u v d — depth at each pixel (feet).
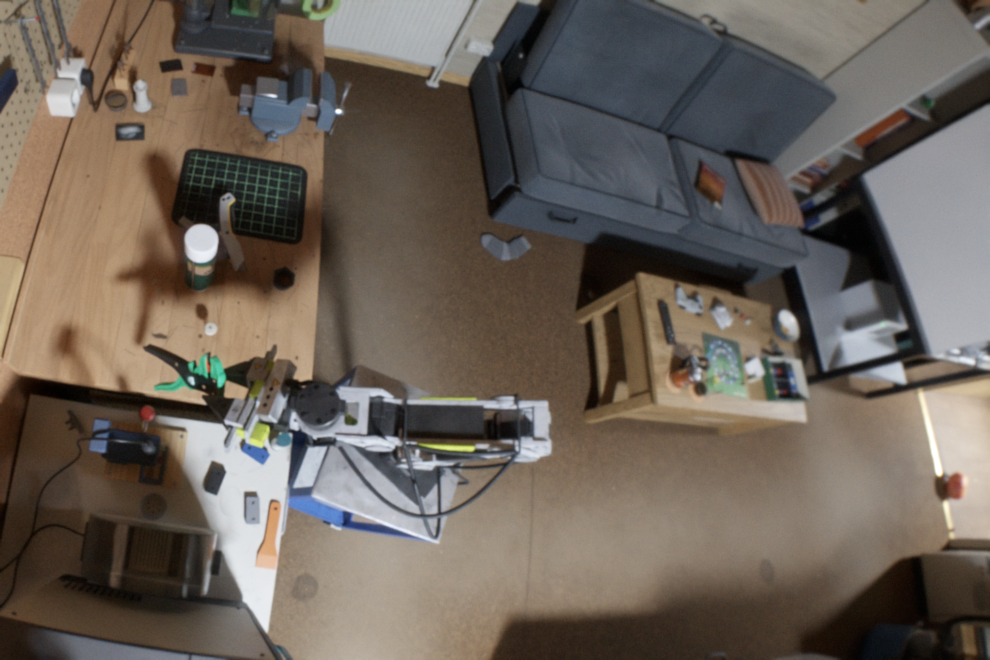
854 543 5.365
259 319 3.595
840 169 5.837
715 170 6.197
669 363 5.048
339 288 6.883
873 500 5.592
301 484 5.034
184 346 3.527
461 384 6.445
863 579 5.141
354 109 7.953
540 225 6.950
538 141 6.177
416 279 6.944
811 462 5.899
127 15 4.635
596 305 6.317
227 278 3.695
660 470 5.980
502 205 6.837
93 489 3.671
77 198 3.910
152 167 4.011
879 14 4.152
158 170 3.998
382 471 3.381
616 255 7.160
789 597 5.177
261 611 3.385
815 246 6.517
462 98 8.144
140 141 4.094
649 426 6.206
